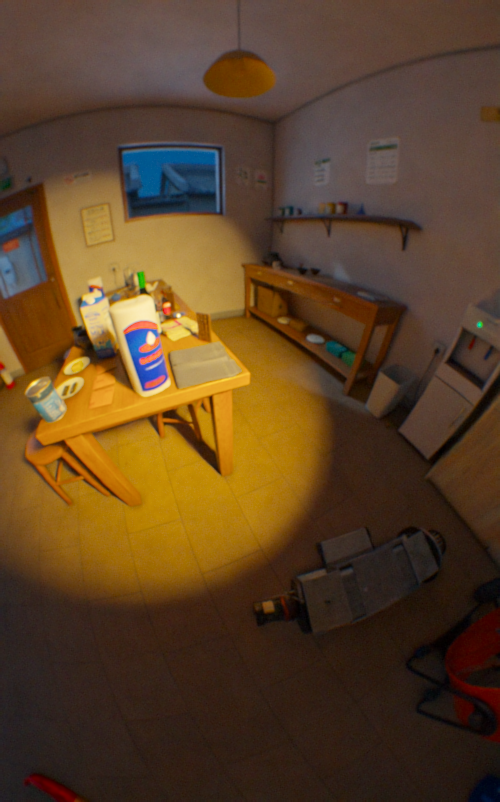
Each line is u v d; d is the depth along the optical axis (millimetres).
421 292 1059
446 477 812
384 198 935
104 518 882
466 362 767
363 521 863
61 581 577
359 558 563
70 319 1982
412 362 1323
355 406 1523
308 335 2105
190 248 2114
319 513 930
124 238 1726
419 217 796
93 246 1622
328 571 596
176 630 517
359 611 415
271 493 1034
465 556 546
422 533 574
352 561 560
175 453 1229
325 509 943
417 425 1101
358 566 541
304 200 1615
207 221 1962
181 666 392
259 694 299
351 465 1132
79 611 493
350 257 1506
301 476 1103
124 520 890
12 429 1291
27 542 670
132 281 1708
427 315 1082
